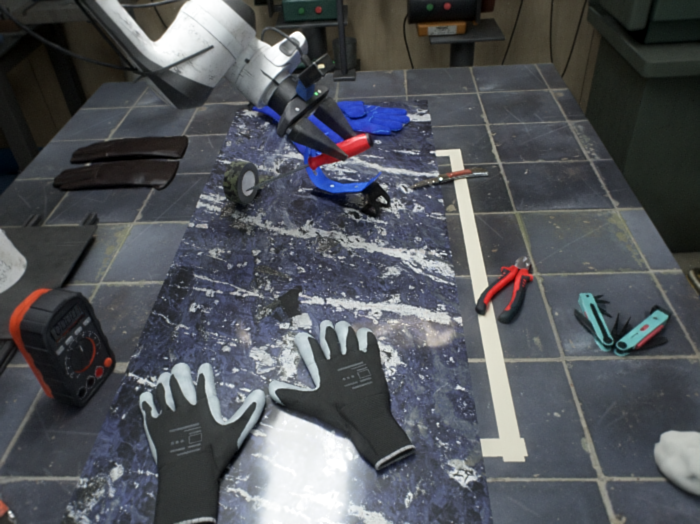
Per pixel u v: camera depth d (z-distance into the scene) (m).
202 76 0.836
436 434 0.746
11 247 1.006
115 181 1.260
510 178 1.209
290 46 0.919
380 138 1.375
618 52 2.004
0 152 2.724
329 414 0.758
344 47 1.617
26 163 2.203
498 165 1.252
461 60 2.192
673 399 0.768
